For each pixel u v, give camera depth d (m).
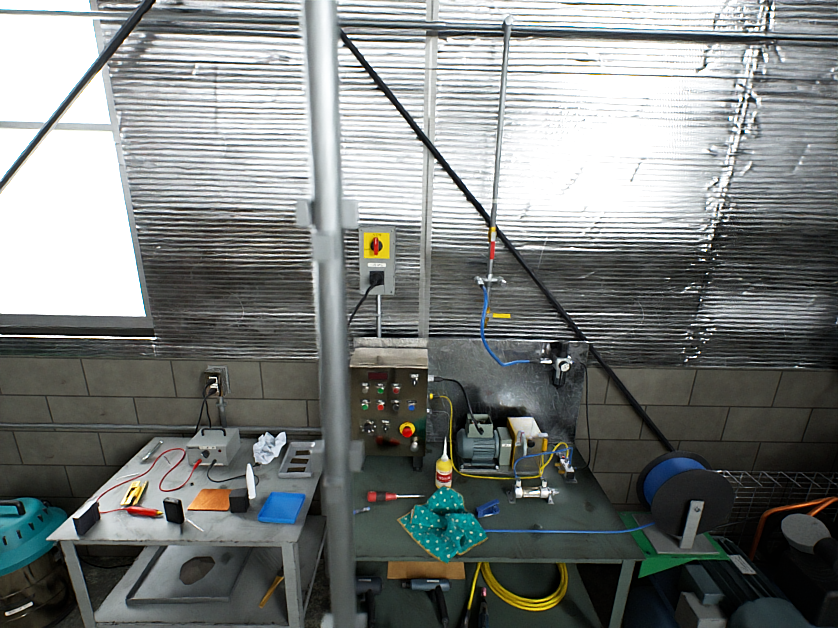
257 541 1.320
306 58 0.523
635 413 1.949
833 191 1.660
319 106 0.534
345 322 0.640
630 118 1.573
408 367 1.546
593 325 1.818
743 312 1.807
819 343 1.853
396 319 1.801
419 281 1.752
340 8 1.459
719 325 1.823
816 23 1.487
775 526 1.556
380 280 1.612
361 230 1.598
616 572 2.151
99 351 1.831
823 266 1.750
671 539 1.359
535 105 1.556
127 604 1.514
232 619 1.475
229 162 1.605
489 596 1.625
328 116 0.541
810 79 1.540
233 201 1.648
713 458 2.028
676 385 1.908
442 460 1.554
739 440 1.999
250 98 1.540
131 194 1.637
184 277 1.737
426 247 1.710
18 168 1.535
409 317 1.798
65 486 2.039
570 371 1.775
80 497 2.059
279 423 1.947
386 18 1.469
